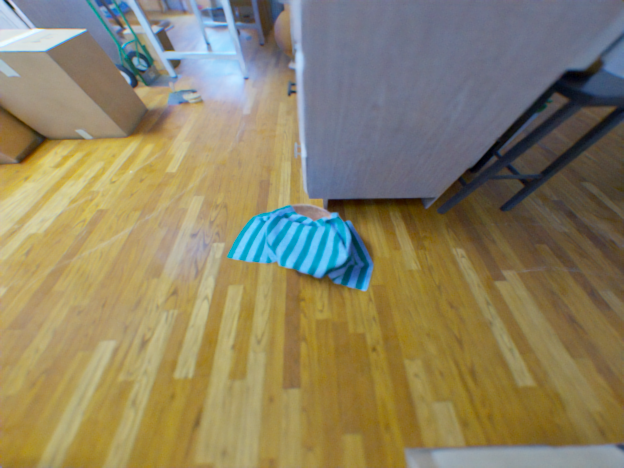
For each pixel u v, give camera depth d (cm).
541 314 78.9
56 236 96.4
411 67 48.4
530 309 79.9
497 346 72.4
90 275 85.5
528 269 89.8
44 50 99.3
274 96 186.4
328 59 46.5
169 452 56.4
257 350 70.7
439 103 56.7
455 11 39.9
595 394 65.0
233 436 58.3
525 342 73.2
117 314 76.8
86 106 123.5
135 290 82.1
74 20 163.2
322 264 77.3
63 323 74.8
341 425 60.0
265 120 161.3
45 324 74.5
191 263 89.3
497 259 92.5
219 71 219.9
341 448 57.3
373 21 40.8
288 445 57.5
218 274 86.5
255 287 83.5
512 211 109.4
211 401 62.7
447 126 63.5
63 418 60.0
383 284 85.0
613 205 113.0
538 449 44.5
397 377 66.8
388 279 86.3
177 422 59.9
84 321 75.2
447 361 69.6
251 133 150.1
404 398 63.7
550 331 75.4
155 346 70.9
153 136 146.1
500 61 47.8
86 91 117.4
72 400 62.4
